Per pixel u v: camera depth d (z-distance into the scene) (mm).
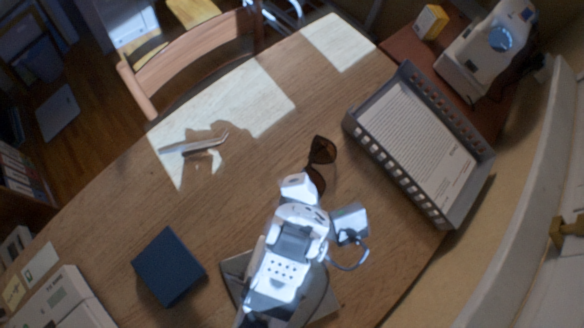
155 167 528
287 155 572
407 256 530
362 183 571
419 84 725
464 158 618
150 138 547
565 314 154
